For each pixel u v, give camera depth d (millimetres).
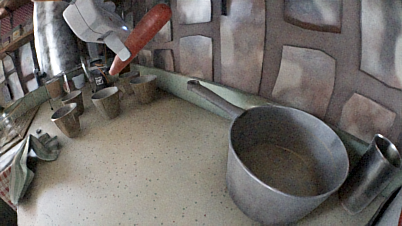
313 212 141
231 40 277
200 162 250
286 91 239
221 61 321
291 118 228
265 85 274
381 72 88
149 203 182
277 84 246
